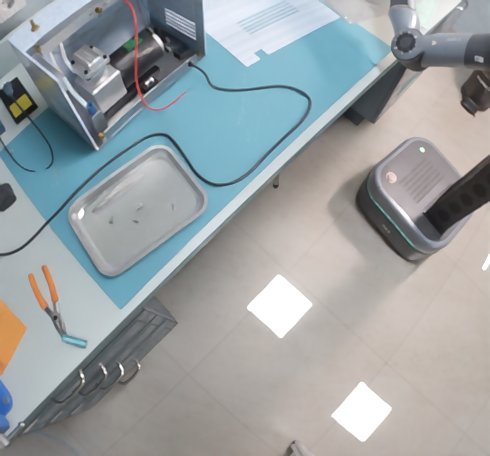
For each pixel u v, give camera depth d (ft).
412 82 6.001
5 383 1.959
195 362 4.858
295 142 2.587
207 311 5.082
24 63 1.950
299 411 4.714
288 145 2.560
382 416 4.717
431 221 4.754
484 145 6.241
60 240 2.283
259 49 2.821
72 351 2.073
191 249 2.318
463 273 5.434
